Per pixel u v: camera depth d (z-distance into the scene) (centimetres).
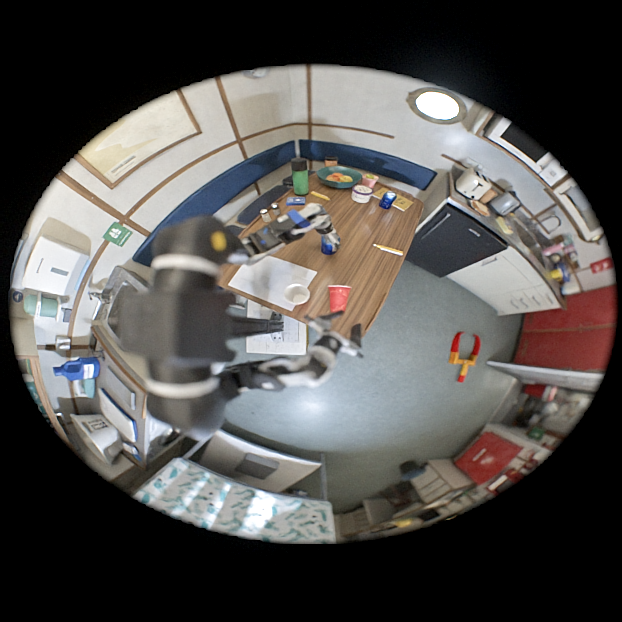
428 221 85.1
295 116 51.2
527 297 79.7
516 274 72.6
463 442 100.5
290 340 85.7
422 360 128.1
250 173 82.8
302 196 74.4
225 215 103.0
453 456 94.6
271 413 119.7
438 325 134.0
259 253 41.4
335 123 54.8
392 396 122.1
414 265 145.1
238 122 36.3
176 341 12.8
